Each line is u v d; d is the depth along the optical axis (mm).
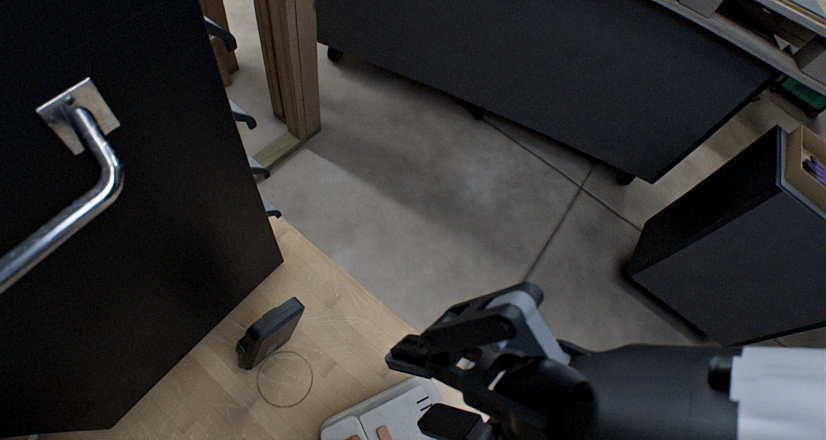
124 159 183
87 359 248
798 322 1088
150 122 184
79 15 123
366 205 1610
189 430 359
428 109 1941
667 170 1618
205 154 235
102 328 245
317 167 1663
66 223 135
